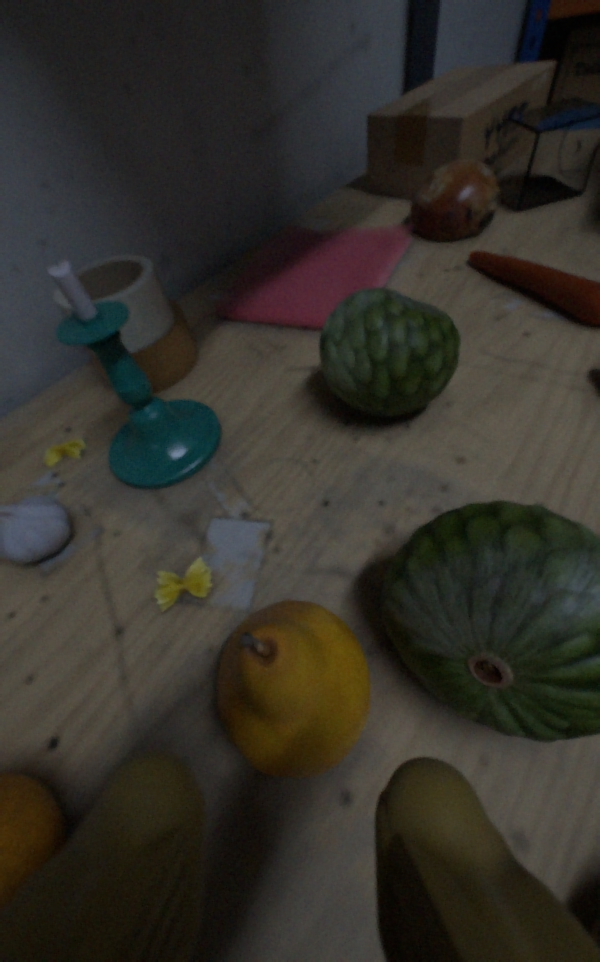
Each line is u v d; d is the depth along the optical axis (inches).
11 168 14.26
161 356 15.06
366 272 17.40
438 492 10.97
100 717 8.96
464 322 15.33
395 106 21.86
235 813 7.55
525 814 6.91
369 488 11.43
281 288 17.97
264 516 11.46
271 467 12.55
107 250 17.64
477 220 18.39
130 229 18.00
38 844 6.46
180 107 17.55
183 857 2.74
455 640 6.08
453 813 2.71
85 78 14.80
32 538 10.76
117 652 9.78
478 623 5.88
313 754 6.15
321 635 6.72
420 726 7.86
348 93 24.33
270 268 20.66
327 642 6.67
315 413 13.70
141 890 2.31
